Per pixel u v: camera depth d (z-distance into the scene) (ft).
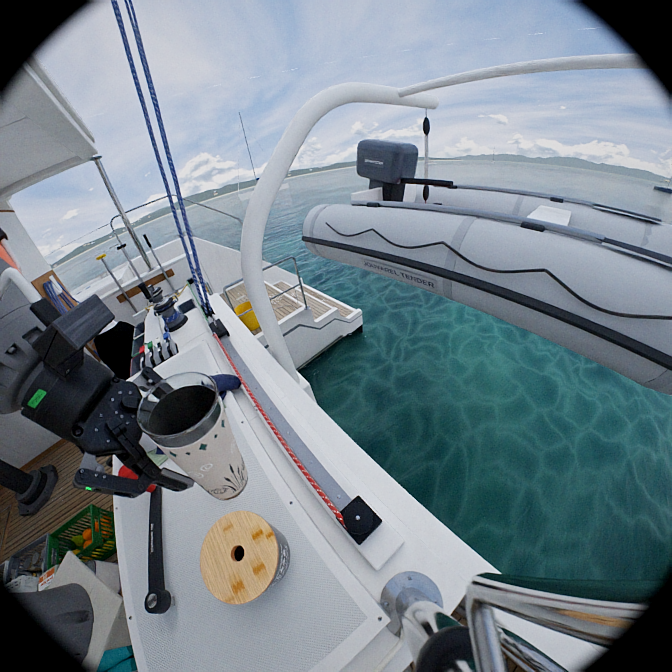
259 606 0.893
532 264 2.058
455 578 0.963
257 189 2.482
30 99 1.306
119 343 4.907
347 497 1.332
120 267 7.846
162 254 8.587
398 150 4.217
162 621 0.786
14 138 1.799
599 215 3.081
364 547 1.135
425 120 3.656
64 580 1.079
